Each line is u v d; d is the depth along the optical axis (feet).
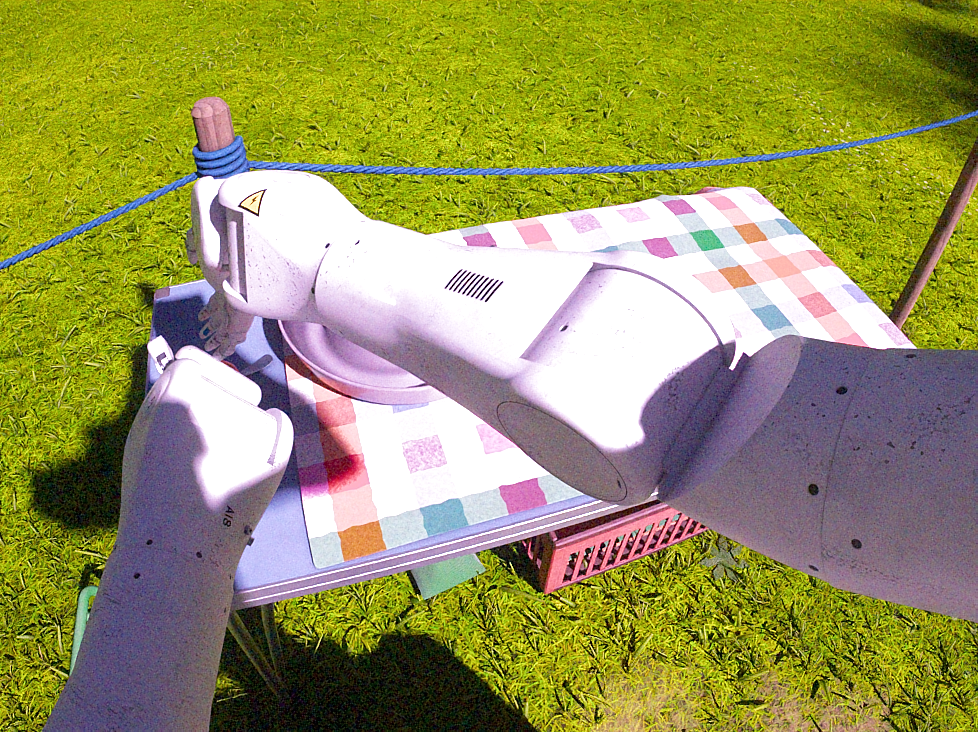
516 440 1.021
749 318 3.322
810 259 3.669
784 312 3.366
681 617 4.205
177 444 1.206
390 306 1.124
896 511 0.566
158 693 0.903
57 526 4.501
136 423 1.347
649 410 0.840
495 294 0.995
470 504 2.511
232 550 1.207
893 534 0.570
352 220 1.313
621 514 4.380
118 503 4.697
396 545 2.374
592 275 0.969
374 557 2.349
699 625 4.159
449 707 3.767
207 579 1.101
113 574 1.039
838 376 0.675
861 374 0.661
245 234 1.387
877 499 0.583
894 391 0.610
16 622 3.899
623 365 0.845
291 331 3.031
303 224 1.317
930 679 3.754
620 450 0.813
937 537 0.531
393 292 1.124
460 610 4.238
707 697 3.799
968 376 0.561
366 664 3.946
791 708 3.709
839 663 3.906
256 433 1.387
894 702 3.667
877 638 4.014
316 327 3.140
